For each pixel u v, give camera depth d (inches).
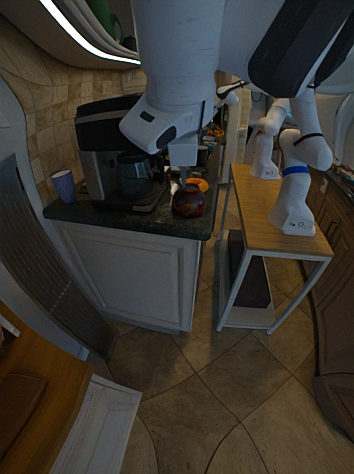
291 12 3.67
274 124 33.64
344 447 23.00
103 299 41.22
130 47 21.41
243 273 28.34
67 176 23.23
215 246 69.95
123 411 18.93
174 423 25.71
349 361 21.83
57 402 7.87
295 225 26.62
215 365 37.83
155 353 40.38
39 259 22.45
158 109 7.50
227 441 22.48
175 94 6.49
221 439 22.71
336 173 42.28
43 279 22.90
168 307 35.13
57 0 10.68
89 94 27.15
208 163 38.42
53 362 10.34
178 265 26.92
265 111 100.37
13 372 8.47
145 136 7.69
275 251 24.44
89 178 21.26
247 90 77.27
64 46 14.01
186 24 3.18
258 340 42.02
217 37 3.81
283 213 26.43
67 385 9.00
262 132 38.36
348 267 31.16
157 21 3.19
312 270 49.53
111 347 40.12
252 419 24.89
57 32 12.74
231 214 87.12
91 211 23.68
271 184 41.30
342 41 9.27
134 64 28.96
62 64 16.82
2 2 12.09
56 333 28.57
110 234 25.27
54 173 23.84
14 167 16.18
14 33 13.34
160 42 3.64
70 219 24.07
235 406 28.57
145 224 21.75
